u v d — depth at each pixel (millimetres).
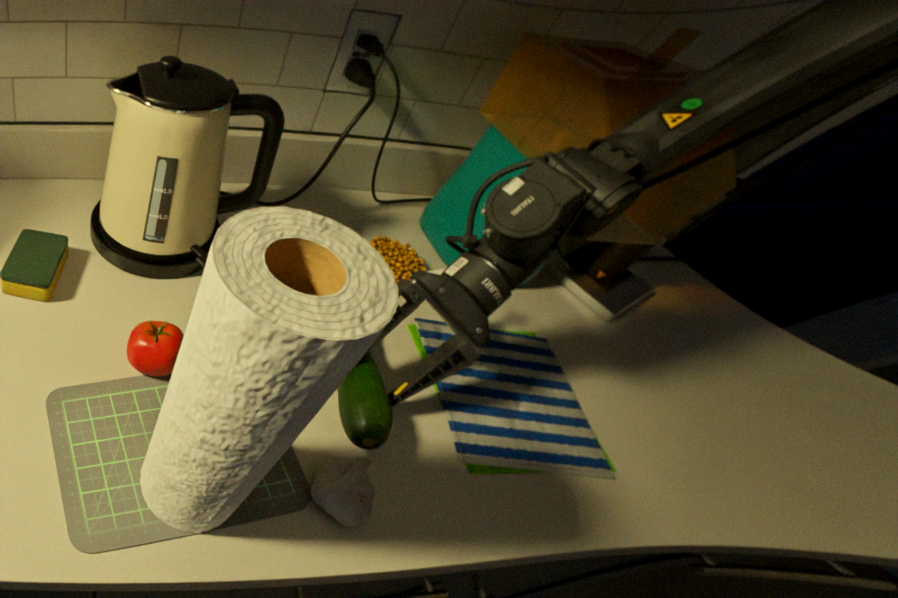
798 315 1797
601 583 1156
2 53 625
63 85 661
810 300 1856
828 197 2191
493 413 494
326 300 217
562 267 633
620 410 494
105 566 411
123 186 565
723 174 393
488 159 555
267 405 250
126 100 502
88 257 649
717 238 2168
